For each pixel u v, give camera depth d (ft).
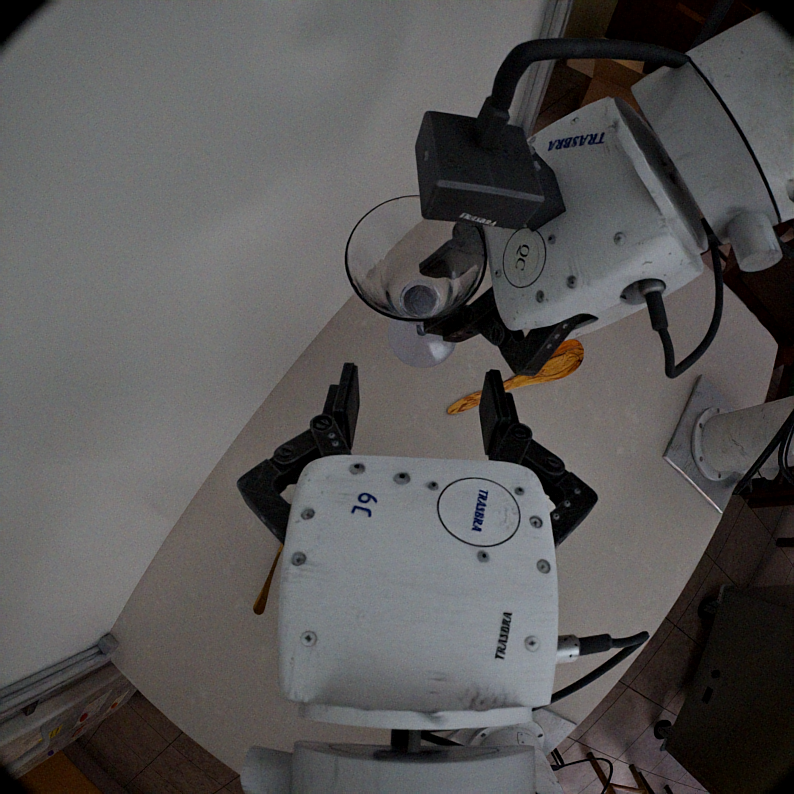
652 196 0.327
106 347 0.738
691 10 3.330
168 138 0.529
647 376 1.750
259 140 0.728
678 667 3.695
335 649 0.310
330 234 1.304
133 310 0.755
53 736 1.610
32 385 0.574
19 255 0.402
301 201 1.035
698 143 0.248
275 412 1.752
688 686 3.611
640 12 4.269
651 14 4.135
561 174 0.446
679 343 1.779
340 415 0.588
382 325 1.814
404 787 0.187
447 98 1.197
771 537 3.951
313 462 0.492
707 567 3.953
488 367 1.770
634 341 1.783
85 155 0.404
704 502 1.624
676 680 3.654
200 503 1.682
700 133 0.240
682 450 1.643
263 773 0.237
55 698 1.647
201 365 1.153
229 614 1.585
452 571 0.370
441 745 0.379
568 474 0.539
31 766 1.337
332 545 0.395
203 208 0.745
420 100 1.087
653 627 1.518
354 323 1.819
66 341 0.613
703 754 2.301
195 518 1.670
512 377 1.736
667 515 1.623
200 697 1.492
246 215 0.886
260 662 1.540
